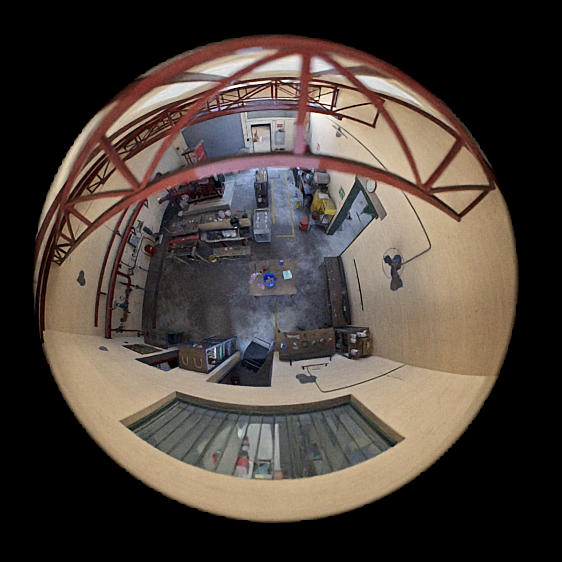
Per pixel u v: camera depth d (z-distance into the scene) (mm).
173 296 3940
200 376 1632
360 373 1497
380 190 1690
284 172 5592
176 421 900
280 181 5366
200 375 1668
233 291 3994
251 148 5333
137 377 983
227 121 3674
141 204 3193
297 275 4124
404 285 1494
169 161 4224
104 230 1981
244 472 1358
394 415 488
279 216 4751
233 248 3768
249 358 2821
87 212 1151
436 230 851
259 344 2915
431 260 995
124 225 2803
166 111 665
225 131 4198
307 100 210
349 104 1248
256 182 3864
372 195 1925
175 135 268
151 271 4162
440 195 646
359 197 5192
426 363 879
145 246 3862
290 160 467
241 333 3656
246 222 3510
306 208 4874
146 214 3808
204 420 1472
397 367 1265
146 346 2443
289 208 4866
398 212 1434
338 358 2380
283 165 493
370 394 931
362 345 2122
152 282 4079
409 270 1389
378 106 148
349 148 2111
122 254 2885
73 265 956
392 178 456
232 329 3685
